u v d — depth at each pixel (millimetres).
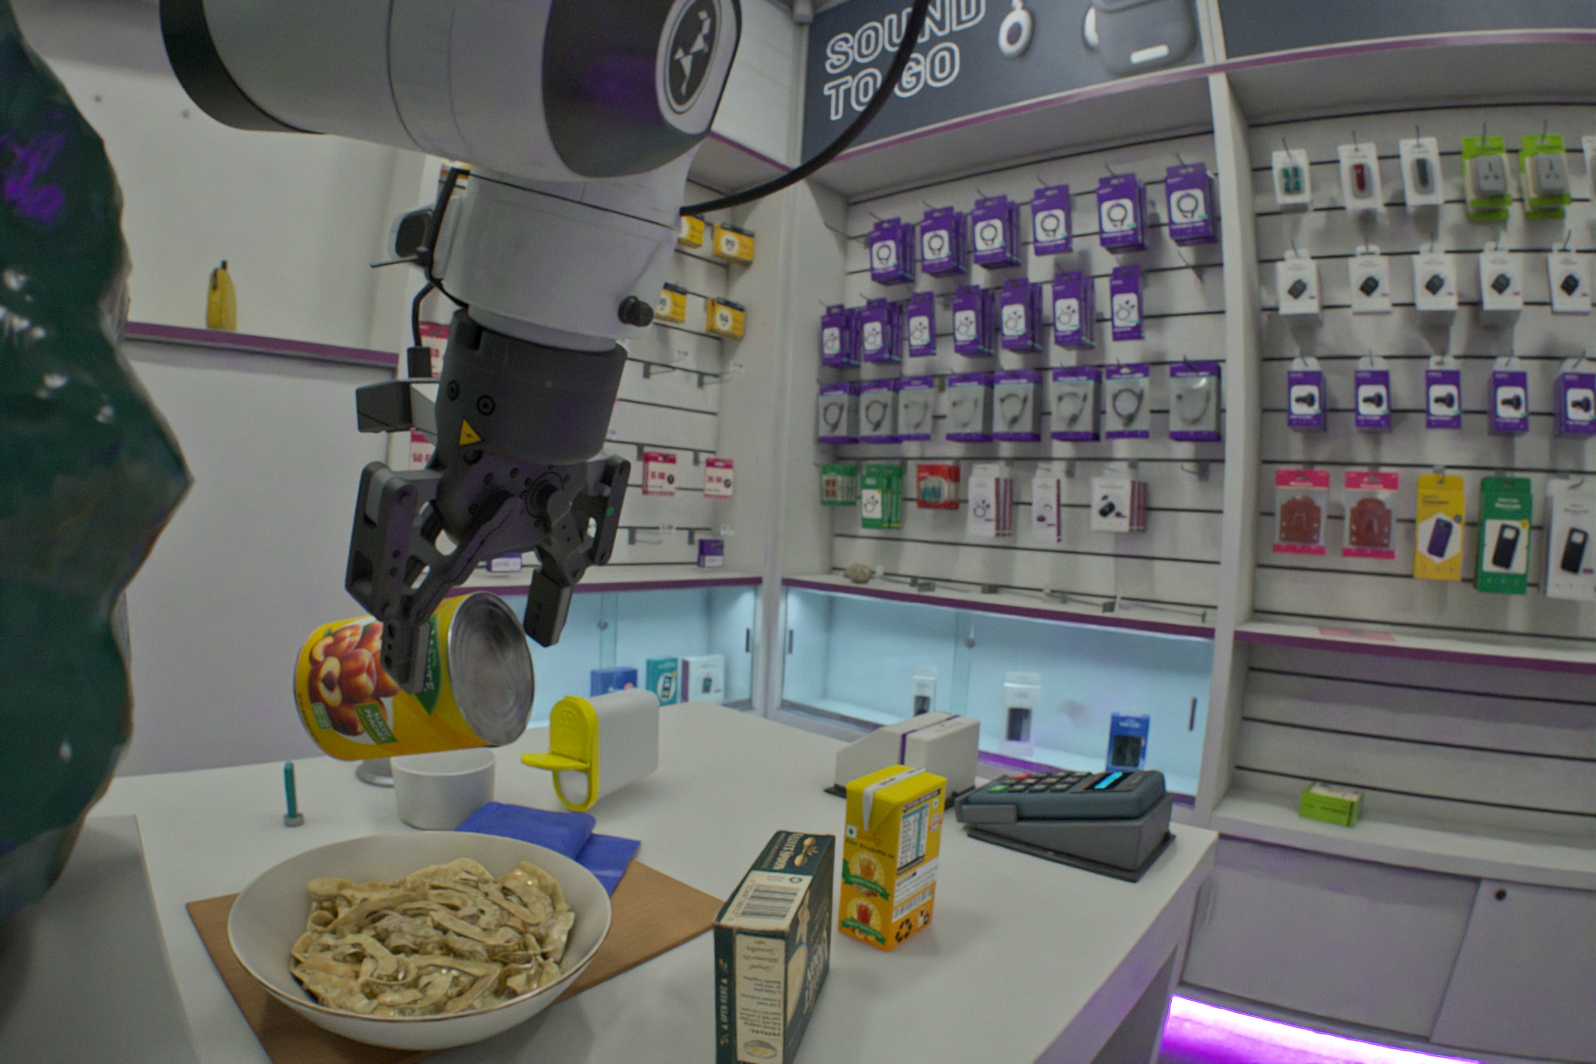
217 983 312
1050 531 1791
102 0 991
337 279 1502
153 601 1112
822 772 788
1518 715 1196
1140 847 542
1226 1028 1414
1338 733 1458
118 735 127
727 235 2221
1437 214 1281
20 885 93
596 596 2074
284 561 1300
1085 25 1625
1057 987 399
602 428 321
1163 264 1737
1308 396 1398
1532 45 967
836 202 2337
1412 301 1357
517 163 196
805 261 2246
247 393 1228
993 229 1887
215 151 1258
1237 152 1451
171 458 136
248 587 1248
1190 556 1700
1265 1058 1290
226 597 1216
